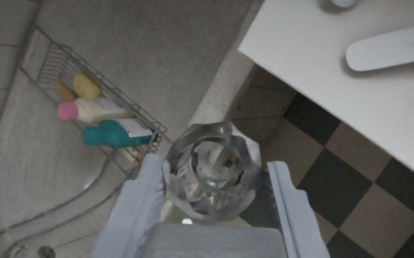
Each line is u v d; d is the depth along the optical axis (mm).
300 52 489
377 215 1187
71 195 1512
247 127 1032
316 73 480
